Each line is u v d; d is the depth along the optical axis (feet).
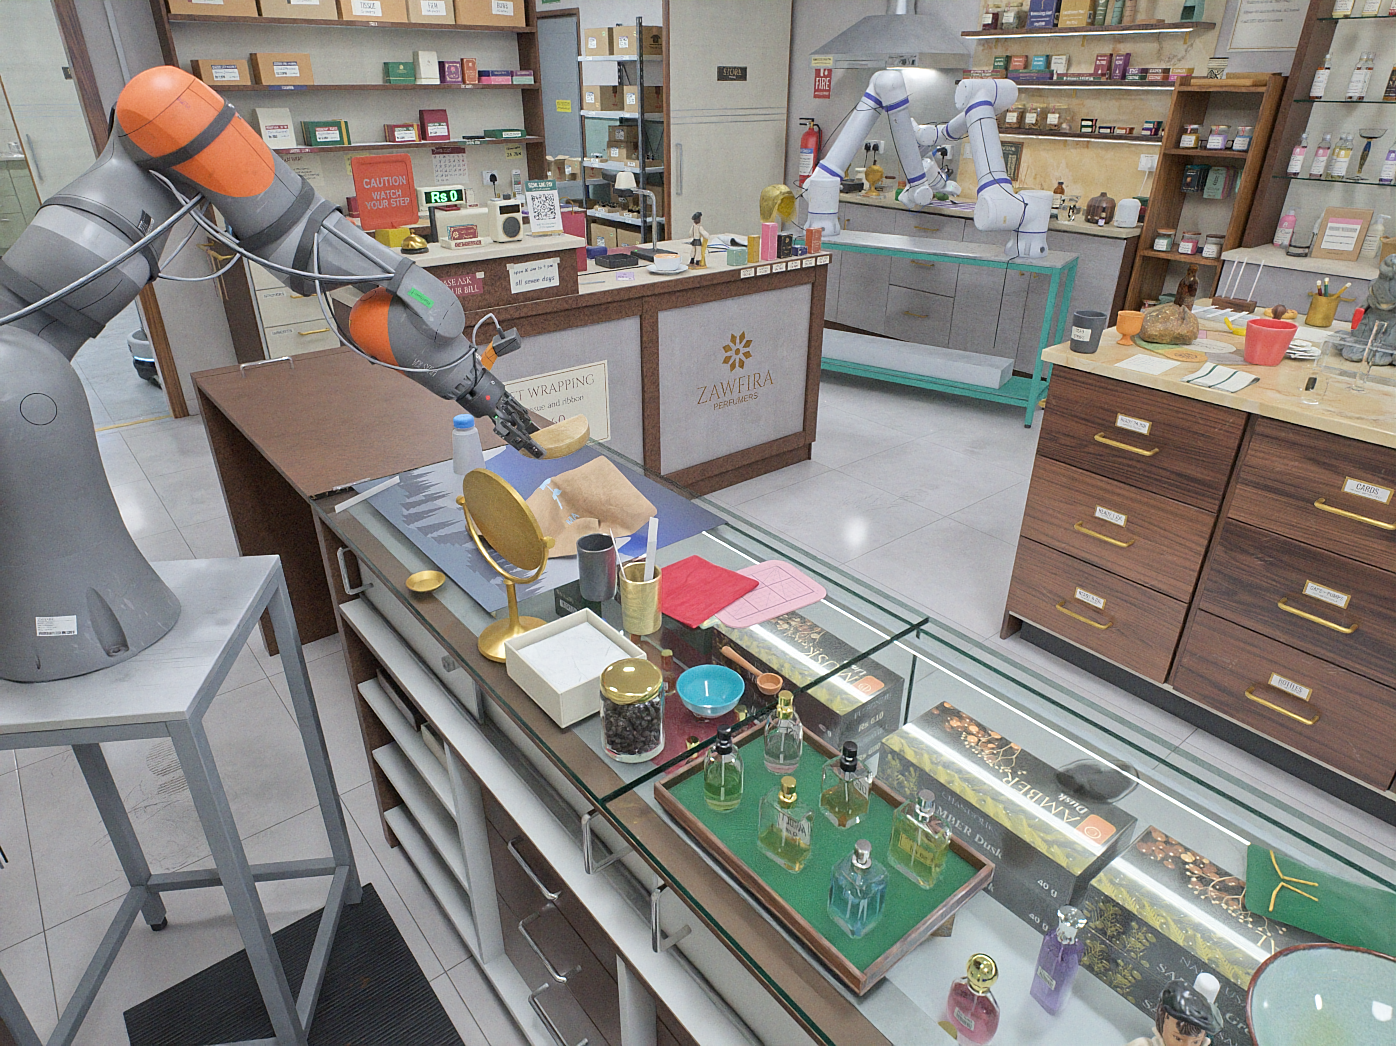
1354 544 6.113
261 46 13.386
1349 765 6.557
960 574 10.010
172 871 6.262
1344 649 6.356
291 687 5.072
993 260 13.469
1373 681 6.271
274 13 12.832
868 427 14.201
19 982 5.494
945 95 17.037
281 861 6.343
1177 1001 1.696
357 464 5.663
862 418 14.574
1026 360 15.616
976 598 9.550
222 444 7.594
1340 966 2.274
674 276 10.179
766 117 19.802
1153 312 7.653
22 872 6.253
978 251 13.920
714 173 19.448
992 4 15.372
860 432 14.001
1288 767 7.139
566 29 26.421
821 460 12.978
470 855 4.795
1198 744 7.465
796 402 12.337
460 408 6.620
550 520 4.711
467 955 5.666
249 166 3.814
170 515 11.332
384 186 10.626
